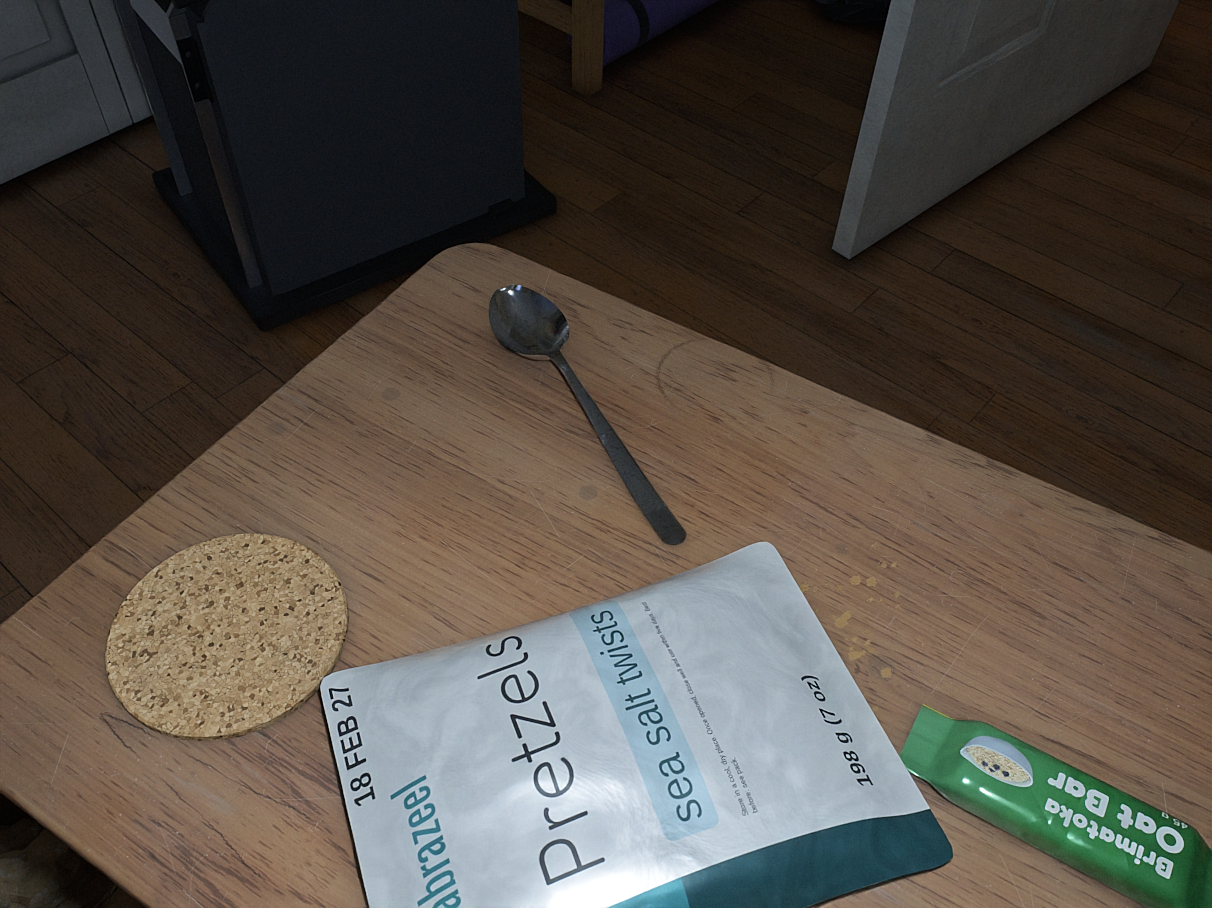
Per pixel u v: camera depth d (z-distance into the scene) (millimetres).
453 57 1471
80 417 1421
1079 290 1637
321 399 546
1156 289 1642
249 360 1499
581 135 1887
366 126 1459
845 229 1628
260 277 1562
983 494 514
